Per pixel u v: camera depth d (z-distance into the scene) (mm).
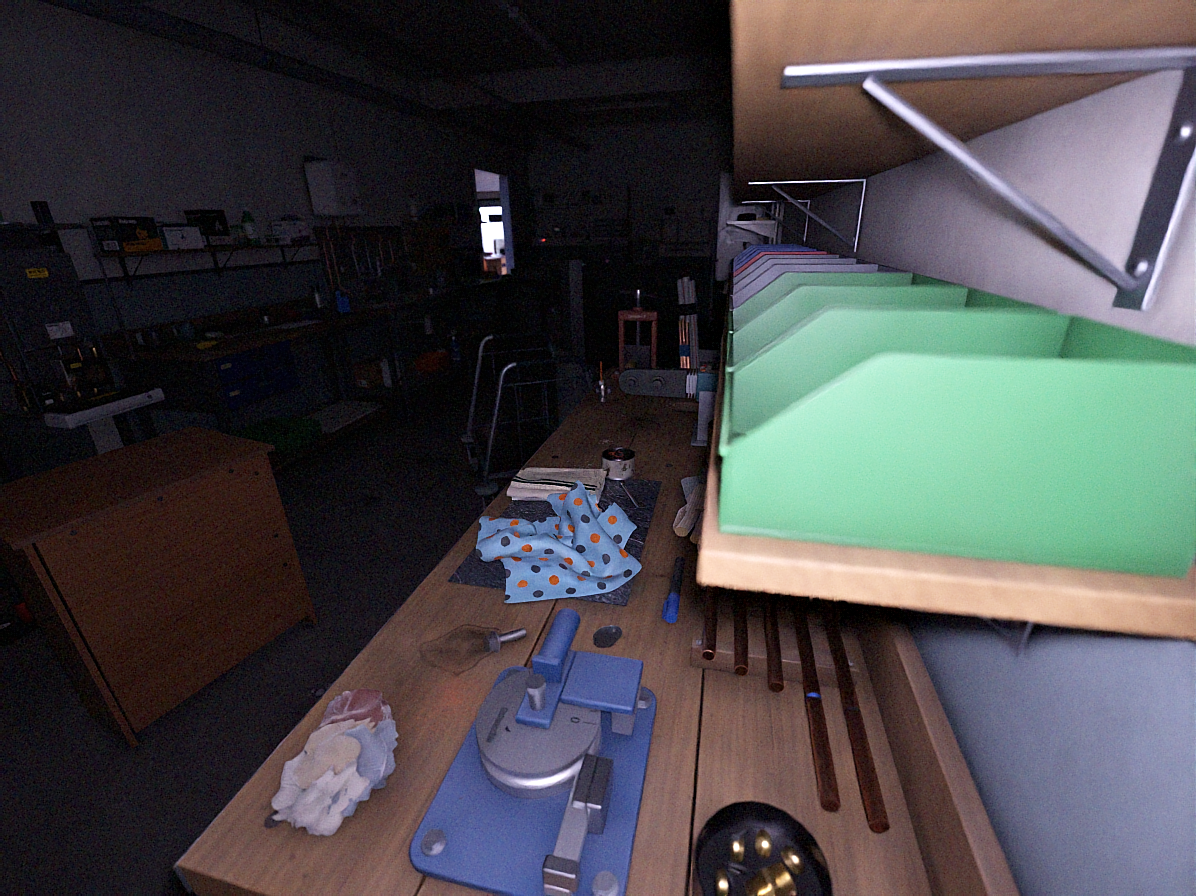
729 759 491
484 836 422
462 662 611
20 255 1874
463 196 5846
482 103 4783
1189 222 232
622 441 1242
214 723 1561
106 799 1339
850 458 218
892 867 402
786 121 375
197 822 1288
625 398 1557
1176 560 203
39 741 1497
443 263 5518
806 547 234
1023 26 194
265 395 2782
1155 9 176
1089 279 300
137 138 2586
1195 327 227
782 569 227
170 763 1437
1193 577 206
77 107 2325
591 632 653
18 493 1372
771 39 210
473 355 5319
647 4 3320
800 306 445
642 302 7553
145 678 1466
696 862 349
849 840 422
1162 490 194
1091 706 274
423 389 4931
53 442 2579
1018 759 334
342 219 4051
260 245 3117
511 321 4647
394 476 3168
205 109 2917
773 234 2326
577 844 404
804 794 458
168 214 2770
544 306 4390
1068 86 278
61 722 1560
